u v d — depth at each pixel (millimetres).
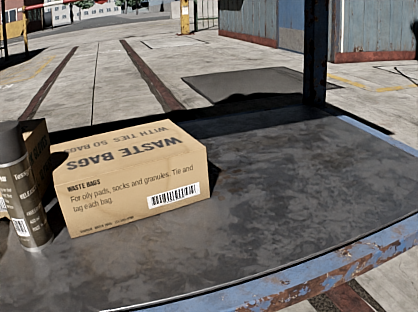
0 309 301
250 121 985
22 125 592
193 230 516
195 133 901
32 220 417
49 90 2525
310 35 1070
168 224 528
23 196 402
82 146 570
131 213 523
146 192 529
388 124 1676
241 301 388
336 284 450
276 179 670
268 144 831
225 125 956
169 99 2111
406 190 614
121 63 3567
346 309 627
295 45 3871
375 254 467
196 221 539
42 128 615
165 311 365
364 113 1840
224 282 412
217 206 581
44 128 627
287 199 602
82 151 549
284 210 569
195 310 371
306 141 847
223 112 1862
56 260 417
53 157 523
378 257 475
